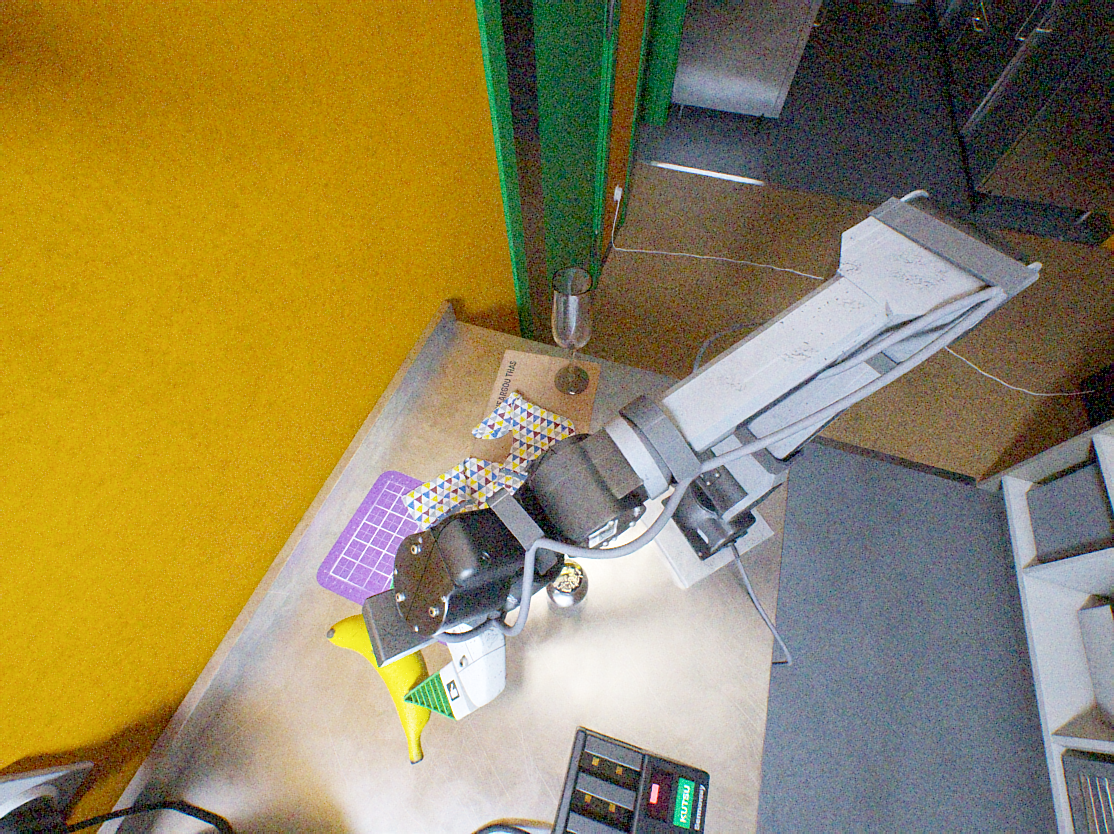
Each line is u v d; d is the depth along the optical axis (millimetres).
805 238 2302
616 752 457
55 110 275
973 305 245
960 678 1318
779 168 2612
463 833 462
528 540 250
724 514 490
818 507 1581
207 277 390
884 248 268
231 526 489
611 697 522
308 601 575
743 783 482
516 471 654
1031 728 1251
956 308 239
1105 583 1246
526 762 491
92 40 282
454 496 626
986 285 247
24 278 282
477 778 485
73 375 320
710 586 583
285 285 469
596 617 565
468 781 483
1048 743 1148
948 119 2879
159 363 372
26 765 360
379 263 602
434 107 622
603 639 552
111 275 325
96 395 336
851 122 2864
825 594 1436
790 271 2180
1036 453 1685
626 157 2004
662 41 2479
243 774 487
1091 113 1959
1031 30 2194
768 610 568
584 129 1342
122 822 435
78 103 284
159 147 331
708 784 467
